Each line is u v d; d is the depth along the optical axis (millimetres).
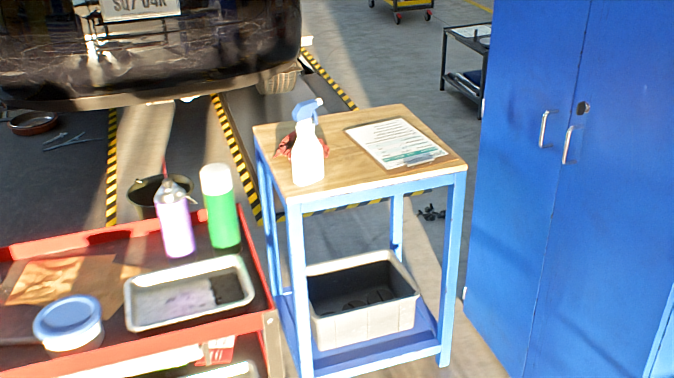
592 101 1459
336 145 1908
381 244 2883
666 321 1381
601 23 1382
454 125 4000
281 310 2318
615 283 1500
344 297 2377
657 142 1287
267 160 1855
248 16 3218
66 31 2956
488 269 2143
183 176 3036
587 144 1506
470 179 3384
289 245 1742
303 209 1677
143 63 3130
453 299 2040
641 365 1463
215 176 1286
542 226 1765
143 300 1278
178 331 1144
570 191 1607
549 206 1712
